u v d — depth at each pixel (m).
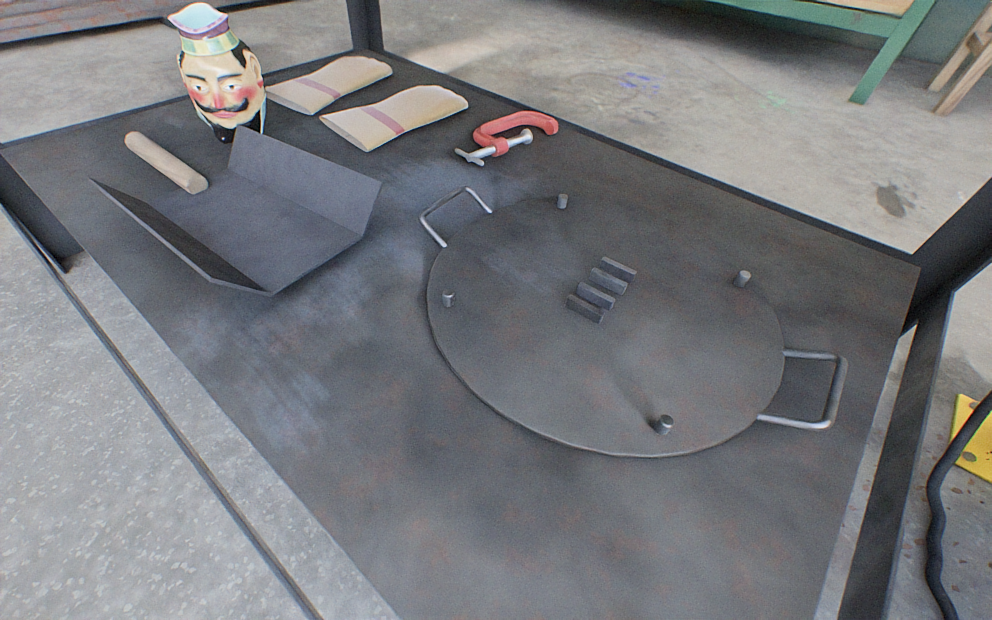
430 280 0.480
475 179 0.633
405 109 0.737
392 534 0.314
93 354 0.654
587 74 1.490
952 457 0.536
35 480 0.530
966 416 0.638
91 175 0.601
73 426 0.577
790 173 1.097
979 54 1.262
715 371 0.414
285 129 0.712
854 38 1.797
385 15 1.847
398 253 0.519
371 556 0.304
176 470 0.544
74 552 0.481
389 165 0.649
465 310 0.453
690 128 1.245
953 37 1.633
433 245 0.531
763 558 0.314
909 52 1.722
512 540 0.315
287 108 0.763
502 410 0.377
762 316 0.464
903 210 1.004
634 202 0.611
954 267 0.549
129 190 0.581
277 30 1.662
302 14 1.808
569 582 0.299
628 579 0.301
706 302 0.475
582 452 0.362
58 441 0.563
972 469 0.583
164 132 0.689
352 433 0.365
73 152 0.638
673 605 0.292
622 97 1.372
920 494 0.563
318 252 0.490
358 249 0.520
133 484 0.531
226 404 0.378
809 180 1.078
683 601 0.294
